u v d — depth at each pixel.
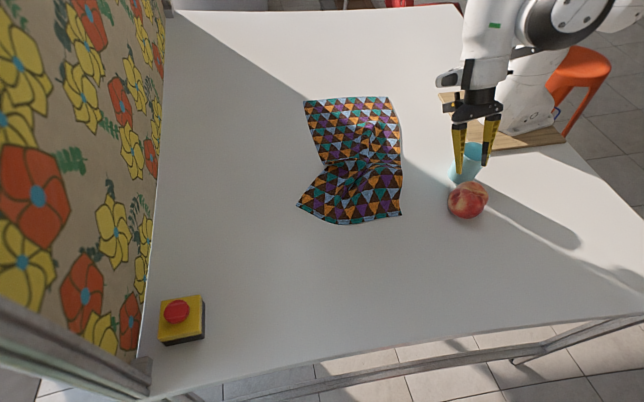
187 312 0.620
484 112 0.759
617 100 2.391
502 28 0.669
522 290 0.779
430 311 0.733
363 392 1.276
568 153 1.042
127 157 0.707
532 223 0.887
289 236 0.814
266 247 0.793
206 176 0.903
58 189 0.464
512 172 0.987
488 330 0.723
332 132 1.031
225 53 1.228
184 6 2.500
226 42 1.266
